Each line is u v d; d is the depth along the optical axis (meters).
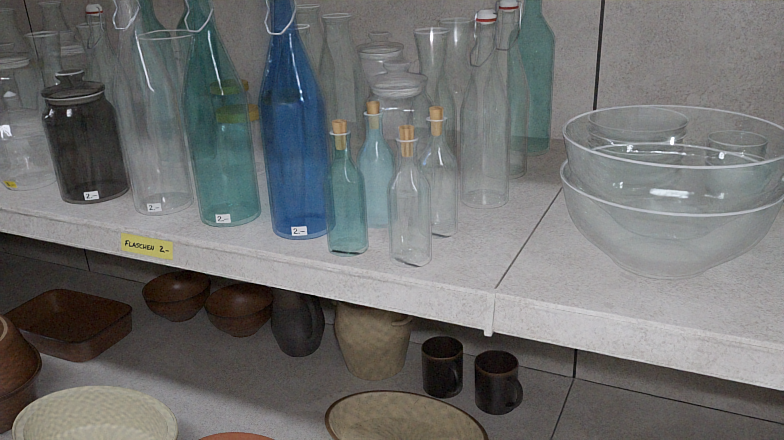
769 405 1.259
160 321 1.681
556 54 1.181
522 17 1.181
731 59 1.073
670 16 1.086
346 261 0.827
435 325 1.508
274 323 1.488
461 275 0.783
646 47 1.117
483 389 1.300
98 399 1.305
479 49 1.234
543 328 0.727
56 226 1.009
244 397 1.397
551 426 1.282
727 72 1.082
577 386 1.386
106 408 1.309
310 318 1.476
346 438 1.263
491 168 1.107
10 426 1.324
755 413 1.277
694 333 0.666
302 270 0.842
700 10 1.065
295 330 1.469
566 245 0.842
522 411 1.324
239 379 1.454
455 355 1.334
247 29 1.422
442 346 1.403
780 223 0.874
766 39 1.043
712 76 1.093
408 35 1.280
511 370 1.283
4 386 1.284
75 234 0.995
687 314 0.689
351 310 1.360
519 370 1.443
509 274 0.780
